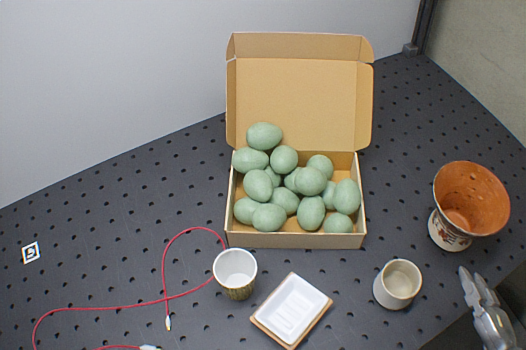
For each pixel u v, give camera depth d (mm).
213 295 746
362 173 910
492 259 754
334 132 848
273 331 651
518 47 959
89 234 834
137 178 924
